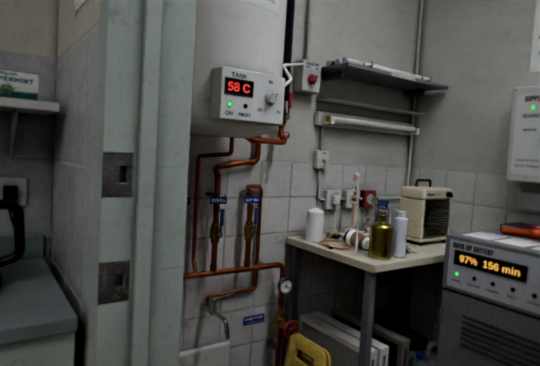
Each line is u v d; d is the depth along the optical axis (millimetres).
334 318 1949
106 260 778
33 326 820
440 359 1568
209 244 1627
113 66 757
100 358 786
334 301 2044
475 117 1994
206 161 1592
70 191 1064
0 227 1229
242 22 1151
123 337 808
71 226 1046
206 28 1131
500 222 1892
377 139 2126
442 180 2127
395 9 2125
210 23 1131
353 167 2043
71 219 1048
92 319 803
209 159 1598
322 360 1442
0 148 1213
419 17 2218
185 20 827
